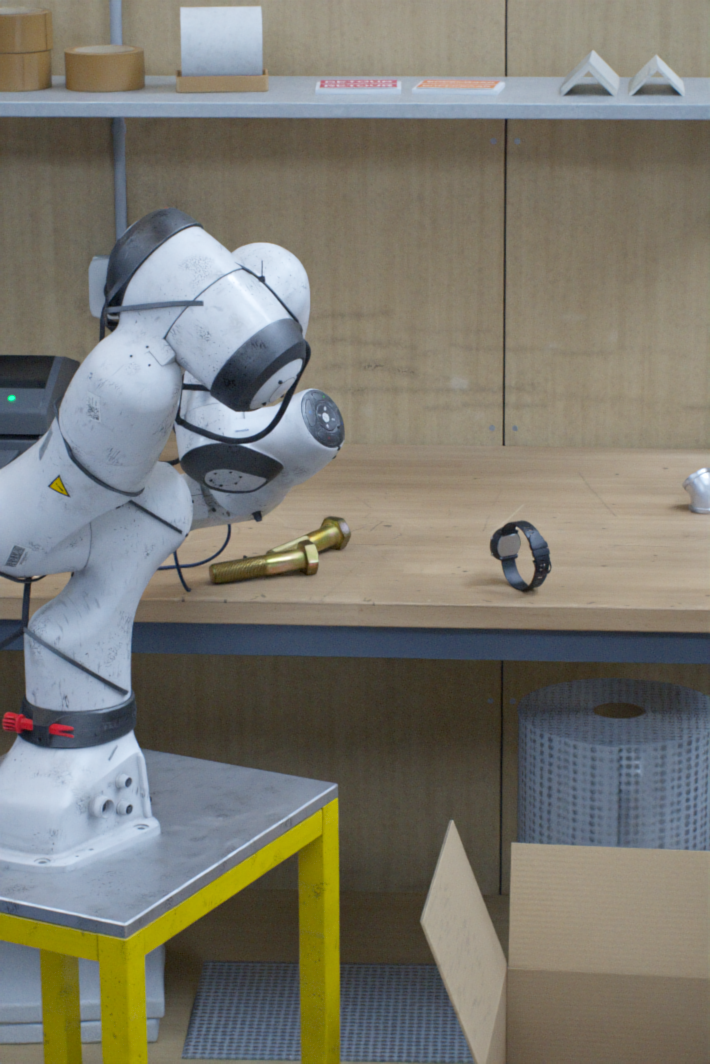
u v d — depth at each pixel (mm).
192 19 3878
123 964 2951
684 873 3480
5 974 3915
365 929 4196
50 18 3935
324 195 4124
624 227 4099
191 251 2871
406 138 4093
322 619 3478
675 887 3483
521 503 3881
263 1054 3814
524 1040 3538
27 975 3911
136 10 4079
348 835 4374
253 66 3887
